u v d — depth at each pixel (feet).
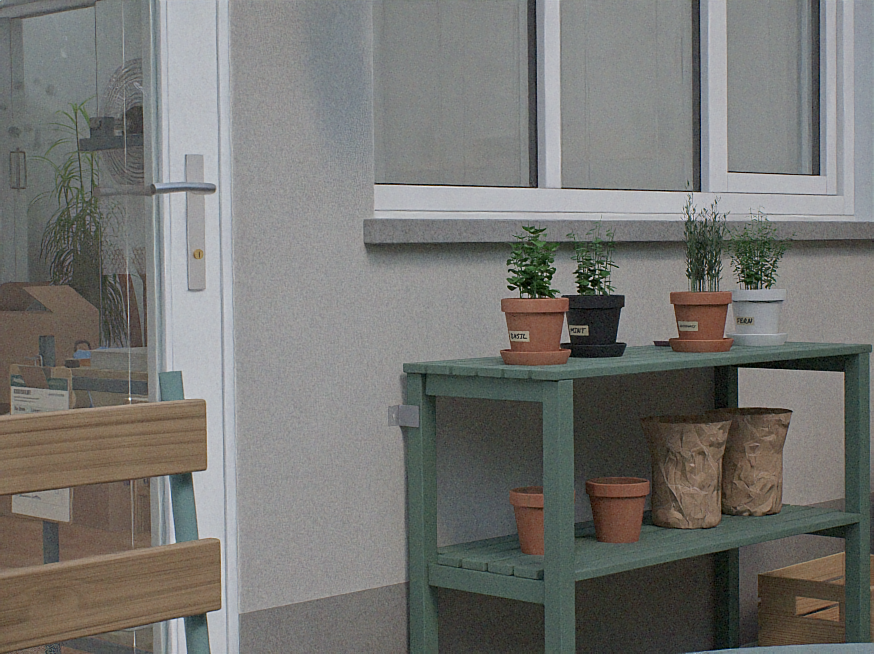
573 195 12.970
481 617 11.965
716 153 14.175
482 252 11.911
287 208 10.715
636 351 12.357
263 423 10.617
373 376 11.237
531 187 12.768
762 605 13.634
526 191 12.613
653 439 12.258
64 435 4.237
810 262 14.648
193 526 4.560
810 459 14.705
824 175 15.421
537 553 11.234
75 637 4.216
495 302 12.010
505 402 12.099
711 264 12.202
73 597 4.209
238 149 10.444
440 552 11.397
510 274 12.109
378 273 11.249
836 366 12.946
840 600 13.198
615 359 11.439
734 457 12.746
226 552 10.475
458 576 11.152
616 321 11.730
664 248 13.287
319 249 10.900
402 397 11.418
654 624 13.281
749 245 13.014
